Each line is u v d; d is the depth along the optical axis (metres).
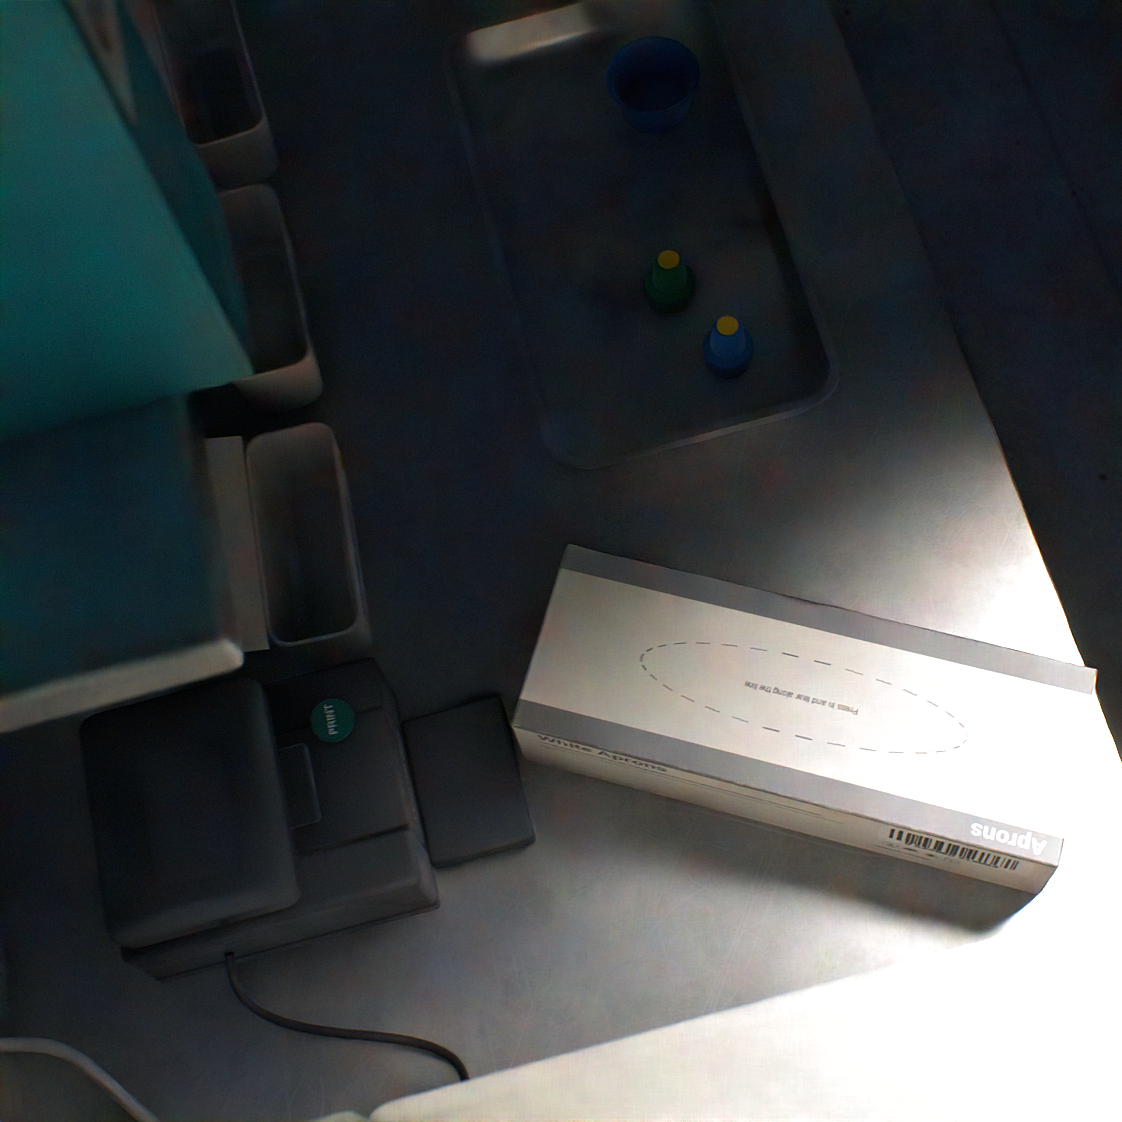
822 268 1.018
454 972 0.883
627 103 1.067
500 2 1.115
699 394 0.990
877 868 0.882
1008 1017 0.492
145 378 0.456
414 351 1.023
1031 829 0.822
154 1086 0.875
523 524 0.974
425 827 0.901
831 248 1.022
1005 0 2.177
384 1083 0.865
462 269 1.041
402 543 0.976
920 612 0.932
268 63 1.114
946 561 0.941
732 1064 0.495
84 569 0.451
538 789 0.915
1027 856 0.817
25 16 0.336
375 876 0.842
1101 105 2.105
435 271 1.042
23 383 0.445
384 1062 0.869
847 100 1.061
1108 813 0.881
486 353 1.018
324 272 1.050
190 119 1.061
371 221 1.060
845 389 0.986
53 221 0.392
